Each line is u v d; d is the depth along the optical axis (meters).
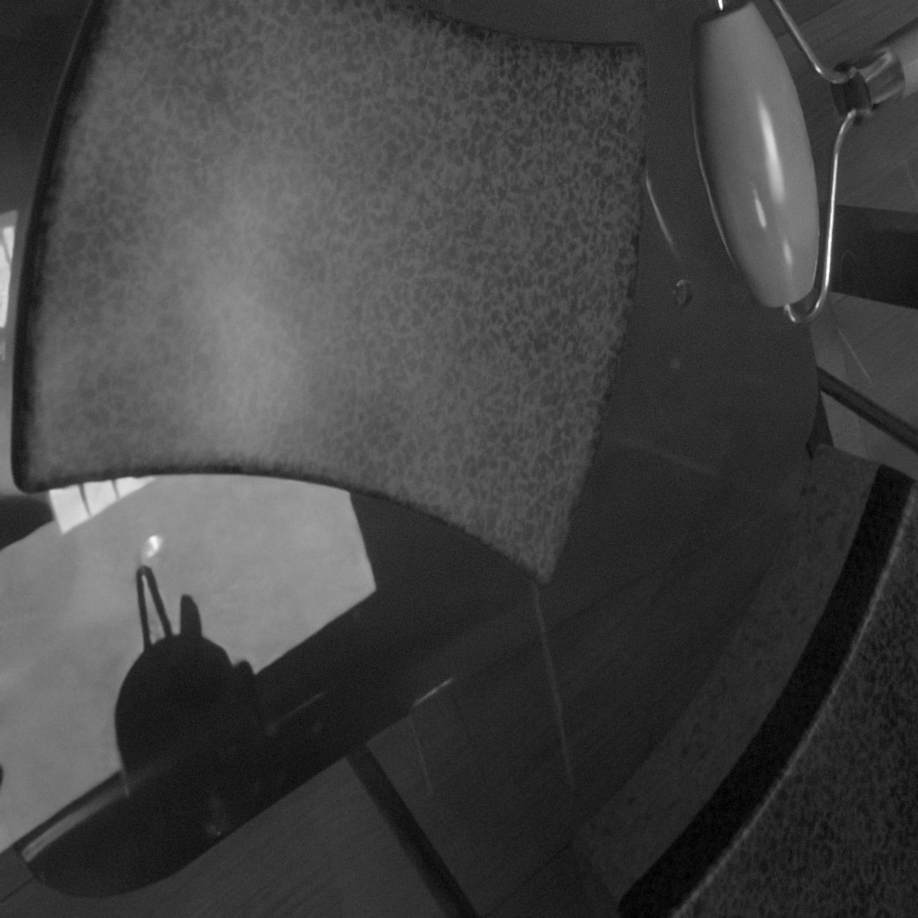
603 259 0.180
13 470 0.144
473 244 0.170
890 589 0.206
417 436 0.165
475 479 0.169
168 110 0.151
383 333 0.163
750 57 0.205
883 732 0.204
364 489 0.162
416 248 0.166
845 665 0.201
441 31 0.169
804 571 0.219
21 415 0.142
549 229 0.176
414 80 0.167
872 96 0.222
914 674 0.207
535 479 0.174
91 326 0.145
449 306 0.168
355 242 0.162
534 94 0.176
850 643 0.202
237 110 0.155
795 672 0.205
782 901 0.192
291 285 0.157
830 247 0.223
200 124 0.152
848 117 0.226
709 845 0.189
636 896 0.187
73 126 0.145
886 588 0.205
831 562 0.215
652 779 0.207
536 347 0.174
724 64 0.205
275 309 0.156
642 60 0.185
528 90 0.175
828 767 0.198
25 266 0.147
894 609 0.206
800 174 0.207
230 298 0.154
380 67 0.164
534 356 0.174
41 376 0.143
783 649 0.211
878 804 0.203
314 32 0.160
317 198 0.159
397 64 0.165
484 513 0.170
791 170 0.206
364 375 0.162
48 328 0.143
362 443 0.161
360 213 0.162
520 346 0.173
